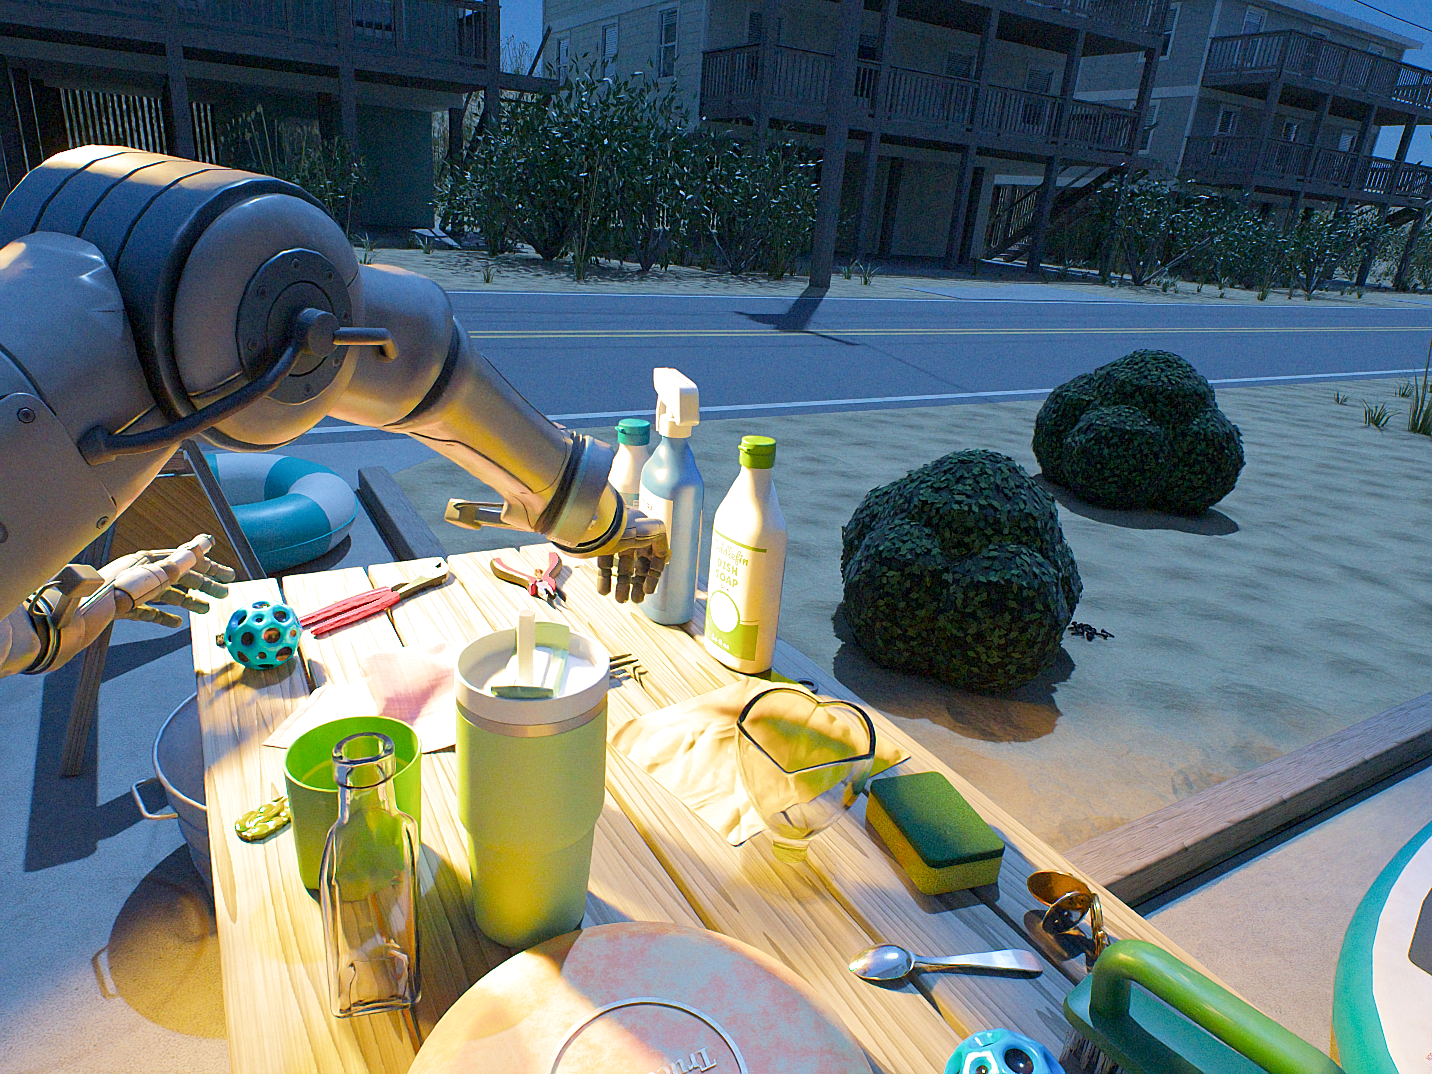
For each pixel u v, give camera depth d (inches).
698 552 38.38
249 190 11.11
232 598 38.26
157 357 10.55
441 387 16.35
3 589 9.64
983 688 97.19
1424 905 63.35
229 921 22.15
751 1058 18.35
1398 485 201.11
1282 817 79.55
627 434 41.43
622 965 20.31
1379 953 59.11
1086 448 164.05
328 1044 19.27
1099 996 19.78
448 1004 20.43
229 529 99.27
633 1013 19.12
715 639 36.16
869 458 187.57
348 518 119.83
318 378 12.48
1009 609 91.86
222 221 10.67
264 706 30.93
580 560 45.04
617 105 505.07
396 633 37.96
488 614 38.94
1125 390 164.76
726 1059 18.27
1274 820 78.84
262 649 32.03
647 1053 18.24
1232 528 161.93
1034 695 99.38
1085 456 164.31
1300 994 62.73
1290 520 169.38
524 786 19.92
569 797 20.47
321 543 114.58
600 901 23.72
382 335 12.77
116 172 11.07
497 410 18.61
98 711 82.93
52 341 9.72
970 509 96.23
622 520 27.34
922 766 30.63
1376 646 118.73
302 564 116.52
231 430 11.60
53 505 9.92
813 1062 18.40
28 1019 53.44
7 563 9.60
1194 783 85.87
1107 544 148.49
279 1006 20.04
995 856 25.04
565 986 19.66
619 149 503.92
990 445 206.48
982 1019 21.18
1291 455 220.99
